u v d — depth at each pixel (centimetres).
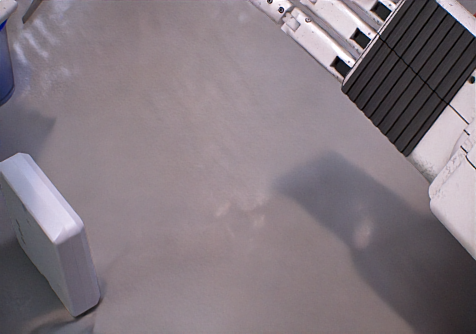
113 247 69.9
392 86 50.5
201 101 80.3
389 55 50.8
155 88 81.5
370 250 69.3
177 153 76.3
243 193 73.3
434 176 49.1
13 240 70.5
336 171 74.6
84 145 77.1
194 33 86.4
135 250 69.7
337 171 74.6
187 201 72.8
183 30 86.7
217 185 73.9
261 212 72.0
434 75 49.0
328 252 69.3
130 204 72.7
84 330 65.0
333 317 65.4
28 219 62.5
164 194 73.4
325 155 75.8
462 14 49.0
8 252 69.8
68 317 65.8
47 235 59.7
